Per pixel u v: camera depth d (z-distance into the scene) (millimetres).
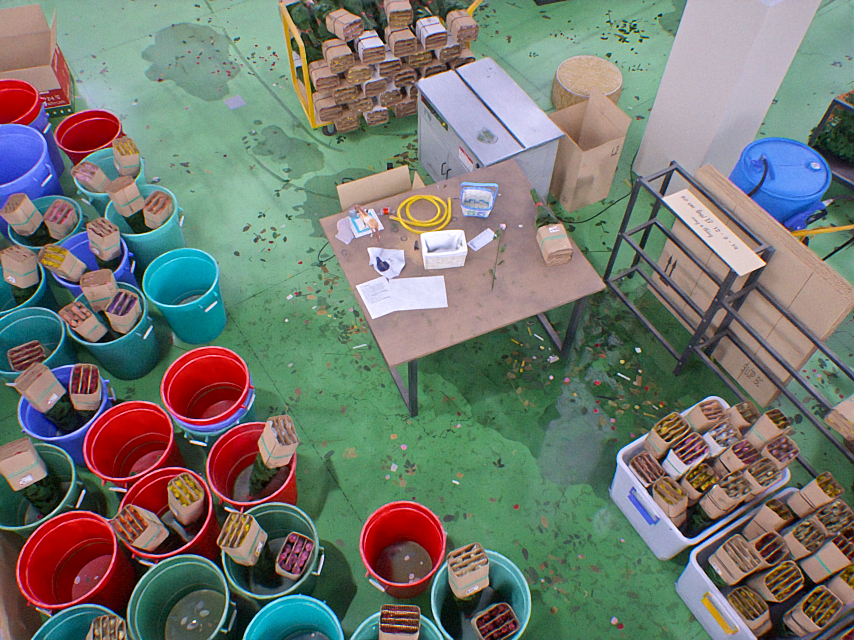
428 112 4947
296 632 3583
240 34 6480
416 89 5380
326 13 4988
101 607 3239
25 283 4311
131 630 3184
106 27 6541
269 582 3767
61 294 4840
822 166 4233
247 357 4557
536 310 3824
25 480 3606
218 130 5759
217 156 5591
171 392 3805
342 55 4903
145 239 4540
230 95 6003
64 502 3518
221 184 5419
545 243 3946
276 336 4646
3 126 4817
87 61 6262
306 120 5825
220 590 3610
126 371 4358
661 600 3721
